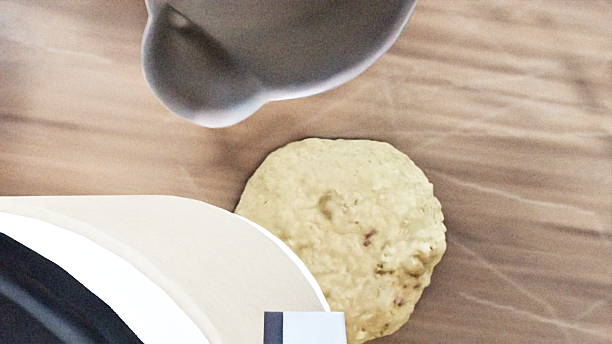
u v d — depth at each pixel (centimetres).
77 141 49.3
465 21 47.2
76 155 49.6
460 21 47.2
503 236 51.0
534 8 47.0
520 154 49.5
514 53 47.8
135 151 49.5
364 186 48.0
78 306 11.0
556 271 51.7
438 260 50.4
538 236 51.0
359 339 51.0
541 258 51.4
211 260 15.0
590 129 49.0
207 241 15.7
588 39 47.5
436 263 50.4
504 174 49.8
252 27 43.4
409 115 48.8
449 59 47.9
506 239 51.0
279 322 11.6
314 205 48.2
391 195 48.2
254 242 17.5
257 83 37.5
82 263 12.2
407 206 48.4
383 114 48.8
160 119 48.9
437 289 52.0
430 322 52.7
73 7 47.1
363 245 48.8
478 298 52.2
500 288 52.0
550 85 48.3
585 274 51.7
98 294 11.6
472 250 51.3
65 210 13.8
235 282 15.0
